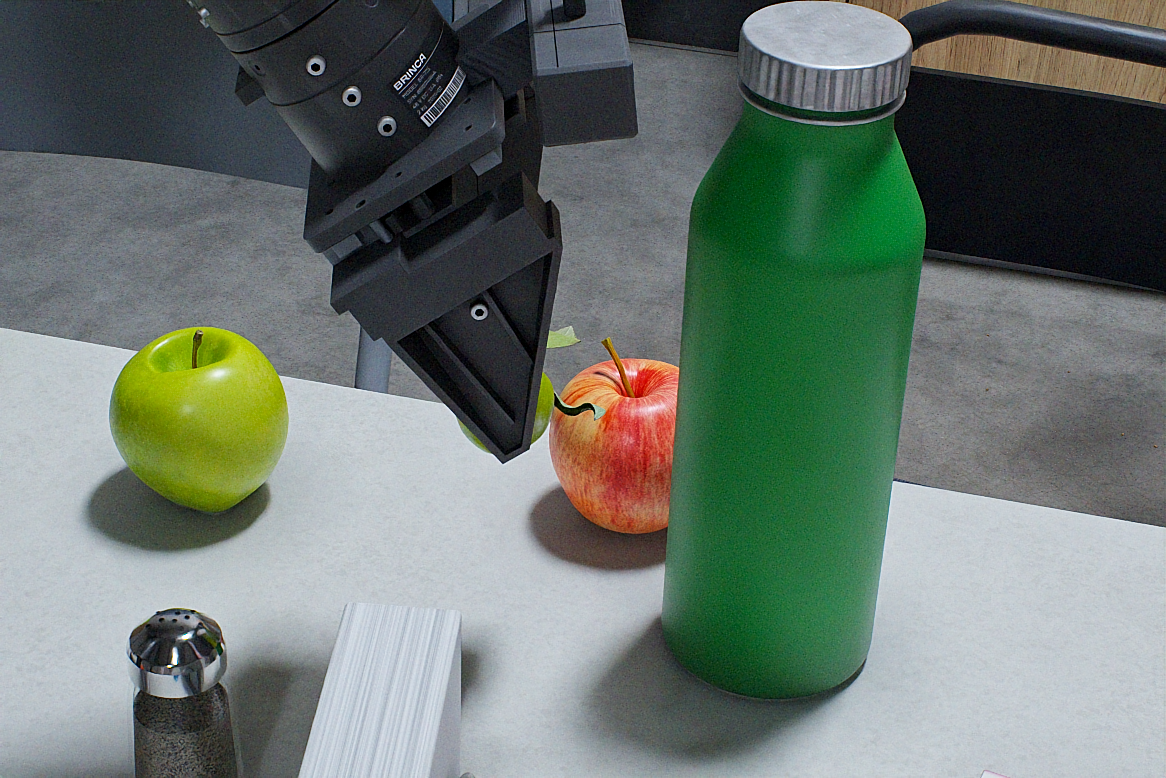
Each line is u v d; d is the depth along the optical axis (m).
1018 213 1.404
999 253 1.422
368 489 0.977
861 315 0.774
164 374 0.918
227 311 2.552
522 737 0.843
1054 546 0.959
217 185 2.813
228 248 2.676
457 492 0.977
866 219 0.762
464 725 0.848
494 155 0.700
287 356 2.474
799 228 0.759
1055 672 0.887
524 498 0.975
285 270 2.636
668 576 0.872
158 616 0.758
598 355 2.499
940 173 1.404
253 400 0.922
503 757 0.834
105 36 1.453
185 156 1.489
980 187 1.402
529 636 0.895
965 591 0.930
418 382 2.438
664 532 0.958
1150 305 2.638
